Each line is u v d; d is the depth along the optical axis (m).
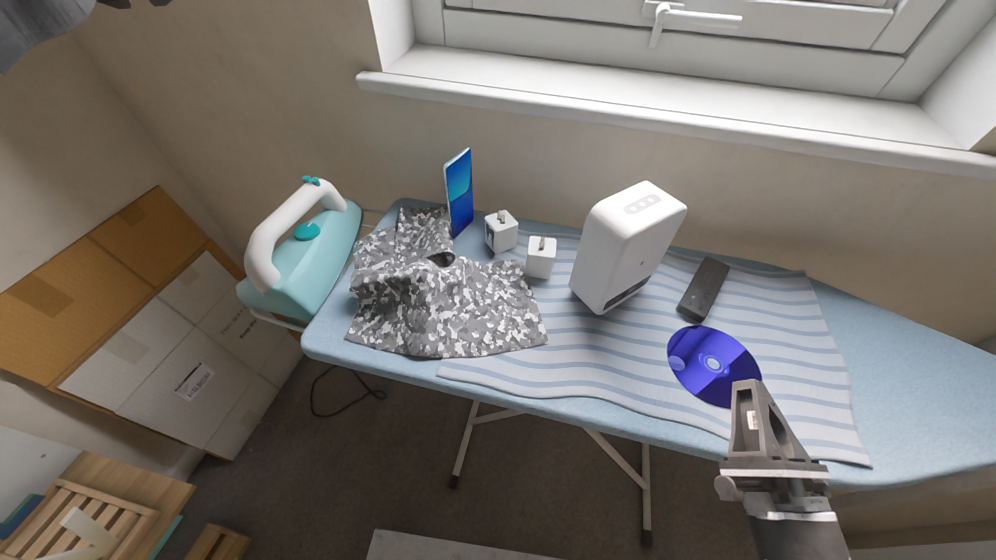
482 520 1.122
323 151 0.792
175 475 1.125
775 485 0.259
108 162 0.817
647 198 0.476
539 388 0.491
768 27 0.580
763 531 0.263
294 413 1.315
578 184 0.701
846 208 0.612
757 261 0.665
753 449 0.289
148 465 1.050
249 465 1.201
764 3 0.560
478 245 0.667
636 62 0.653
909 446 0.457
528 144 0.663
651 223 0.444
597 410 0.475
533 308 0.574
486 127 0.657
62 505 0.766
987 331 0.731
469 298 0.571
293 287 0.529
